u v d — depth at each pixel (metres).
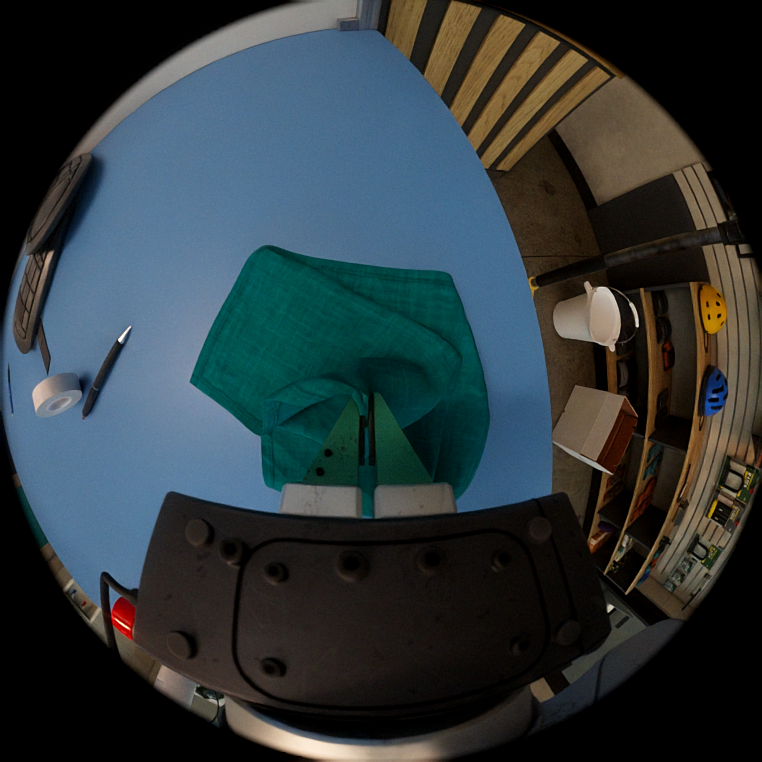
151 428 0.145
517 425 0.181
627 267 0.867
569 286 1.015
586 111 0.485
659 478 0.818
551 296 1.007
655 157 0.310
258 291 0.142
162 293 0.135
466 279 0.163
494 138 0.573
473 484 0.182
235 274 0.143
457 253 0.160
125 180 0.102
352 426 0.089
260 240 0.142
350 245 0.151
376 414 0.096
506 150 0.646
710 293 0.309
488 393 0.174
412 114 0.139
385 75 0.126
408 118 0.139
